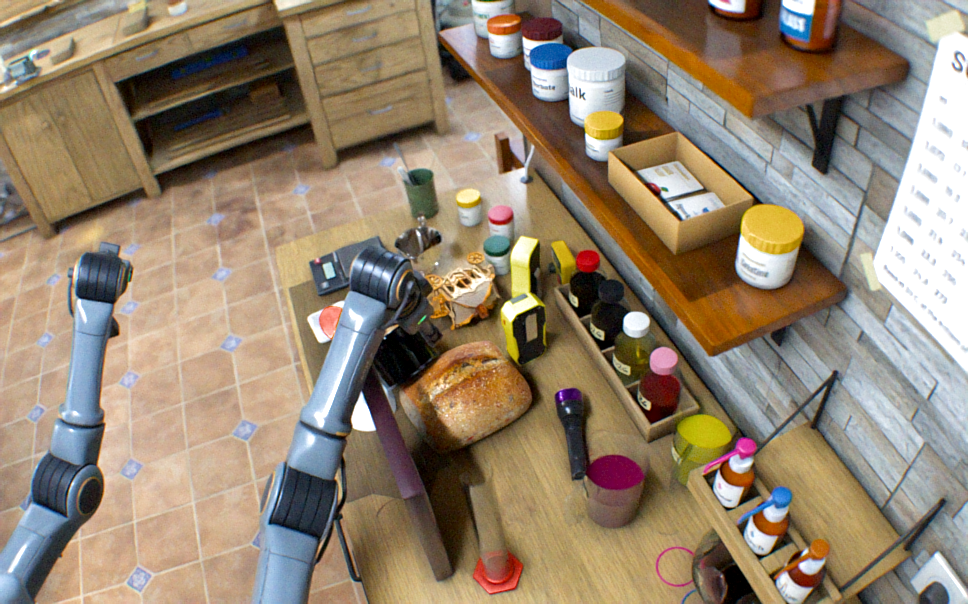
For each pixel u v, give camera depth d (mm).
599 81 972
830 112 680
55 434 874
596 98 989
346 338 865
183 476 2232
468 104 3767
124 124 3165
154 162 3467
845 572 751
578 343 1283
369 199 3227
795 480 851
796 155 774
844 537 783
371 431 1191
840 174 711
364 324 863
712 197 873
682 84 958
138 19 2946
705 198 873
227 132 3562
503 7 1258
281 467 844
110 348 2715
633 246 838
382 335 898
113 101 3066
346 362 863
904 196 619
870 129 644
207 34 3054
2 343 2819
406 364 1133
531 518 1045
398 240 1434
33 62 2829
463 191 1540
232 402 2445
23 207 3665
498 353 1186
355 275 872
